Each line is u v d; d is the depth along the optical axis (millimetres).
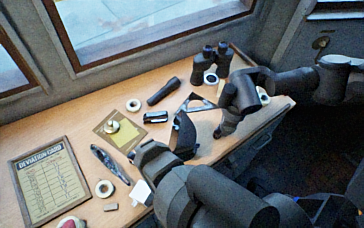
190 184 255
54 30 735
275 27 1300
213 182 232
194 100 1029
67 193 802
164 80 1077
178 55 1123
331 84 692
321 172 1852
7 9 641
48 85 879
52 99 950
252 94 676
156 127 953
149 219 944
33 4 662
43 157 861
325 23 1215
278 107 1034
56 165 849
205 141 933
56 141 889
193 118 983
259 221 186
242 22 1170
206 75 1094
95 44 948
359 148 1828
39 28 718
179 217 258
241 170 1598
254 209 187
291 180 1807
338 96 707
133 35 986
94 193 811
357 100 2060
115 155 884
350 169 1878
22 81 838
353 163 1892
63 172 837
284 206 236
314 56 1412
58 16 713
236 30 1195
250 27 1232
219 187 223
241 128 971
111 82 1041
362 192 508
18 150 874
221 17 1076
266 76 710
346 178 1838
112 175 845
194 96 1037
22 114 932
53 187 809
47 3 671
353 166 1892
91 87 1005
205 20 1059
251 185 1589
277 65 1441
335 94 703
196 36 1071
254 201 194
